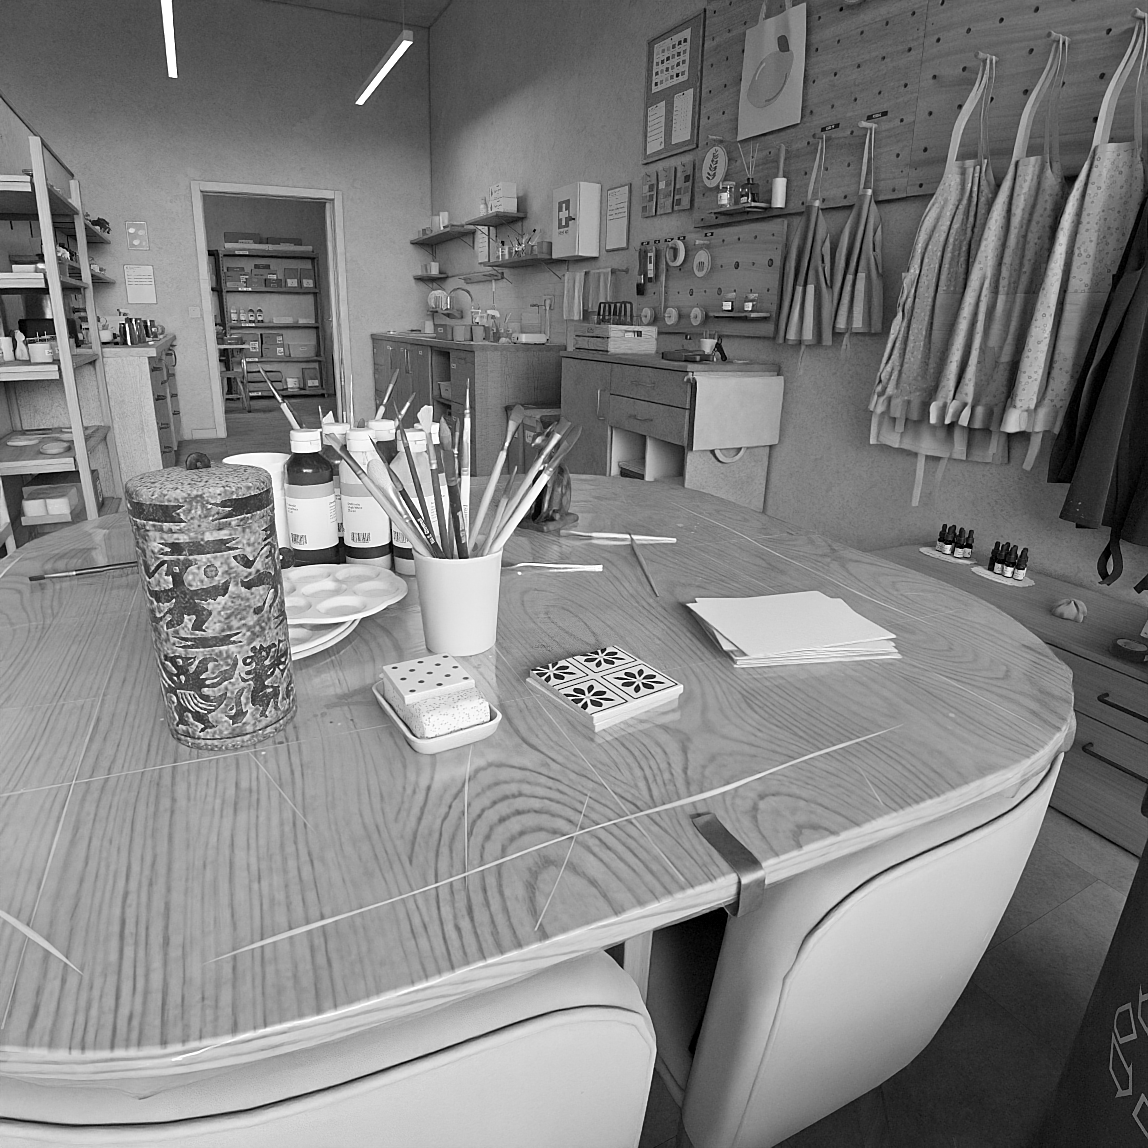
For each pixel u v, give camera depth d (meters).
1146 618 1.695
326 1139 0.304
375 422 0.849
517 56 4.573
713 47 2.872
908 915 0.468
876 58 2.207
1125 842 1.474
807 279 2.579
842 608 0.724
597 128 3.825
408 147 6.268
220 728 0.471
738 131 2.785
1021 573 1.922
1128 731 1.449
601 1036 0.363
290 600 0.674
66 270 3.111
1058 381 1.793
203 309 5.915
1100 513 1.727
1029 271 1.832
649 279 3.471
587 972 0.376
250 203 8.916
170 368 5.275
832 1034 0.490
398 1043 0.322
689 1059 0.577
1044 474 1.973
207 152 5.584
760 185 2.756
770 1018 0.452
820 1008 0.464
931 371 2.149
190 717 0.467
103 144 5.244
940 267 2.066
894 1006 0.520
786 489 2.917
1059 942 1.248
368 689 0.568
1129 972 0.682
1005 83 1.860
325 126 5.916
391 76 6.022
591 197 3.866
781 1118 0.522
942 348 2.105
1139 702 1.424
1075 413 1.776
